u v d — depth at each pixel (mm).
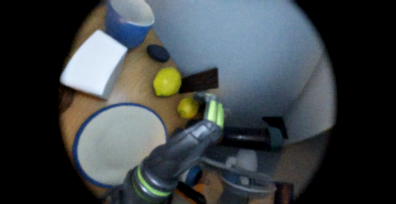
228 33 148
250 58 177
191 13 129
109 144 84
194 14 130
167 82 156
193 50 218
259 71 194
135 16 83
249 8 87
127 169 99
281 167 374
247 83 248
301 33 67
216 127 82
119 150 97
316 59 76
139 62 147
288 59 125
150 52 154
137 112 136
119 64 69
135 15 81
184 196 503
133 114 129
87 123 56
